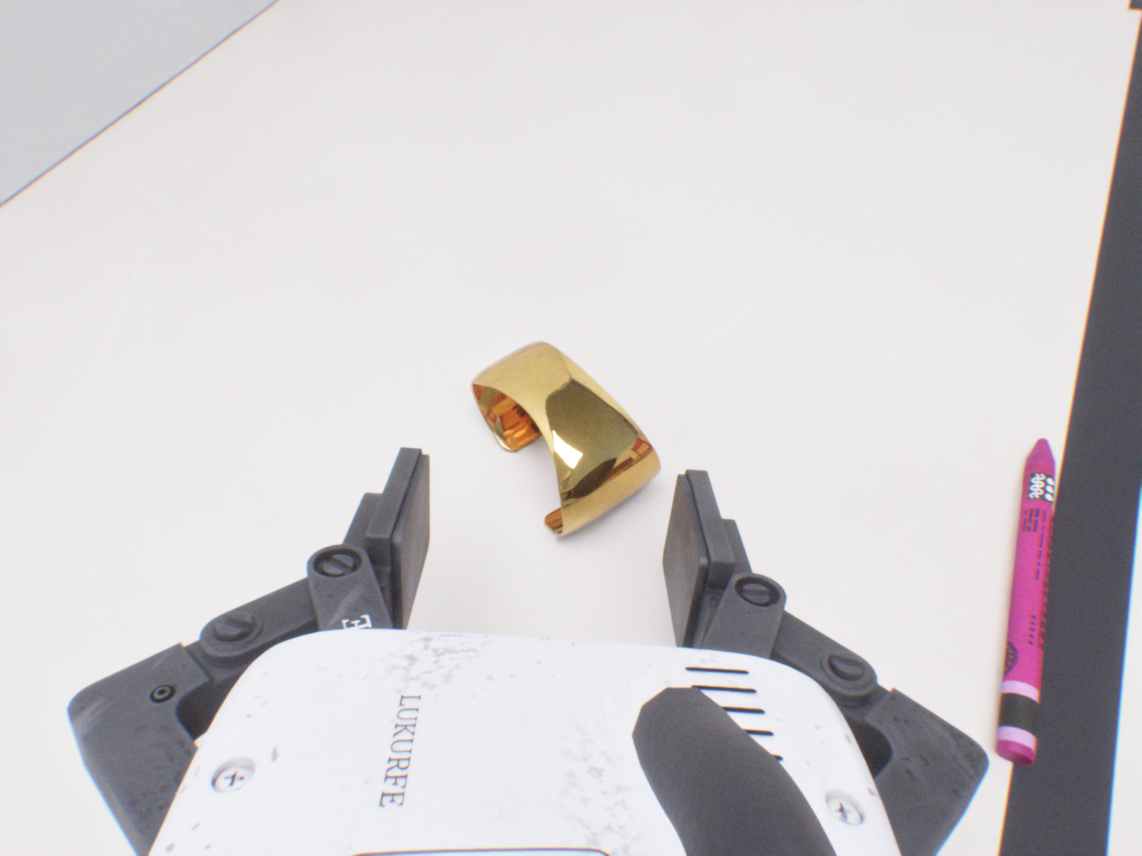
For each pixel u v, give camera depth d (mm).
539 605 227
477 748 105
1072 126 336
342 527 246
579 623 223
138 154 373
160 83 405
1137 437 245
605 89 378
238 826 94
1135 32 373
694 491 183
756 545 233
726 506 241
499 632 223
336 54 415
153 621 232
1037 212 307
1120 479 237
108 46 375
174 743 121
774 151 341
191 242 333
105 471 266
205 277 319
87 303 315
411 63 404
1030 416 253
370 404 275
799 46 388
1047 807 188
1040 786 190
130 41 384
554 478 251
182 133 381
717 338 281
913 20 394
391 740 105
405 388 278
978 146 333
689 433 258
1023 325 275
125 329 305
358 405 275
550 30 414
